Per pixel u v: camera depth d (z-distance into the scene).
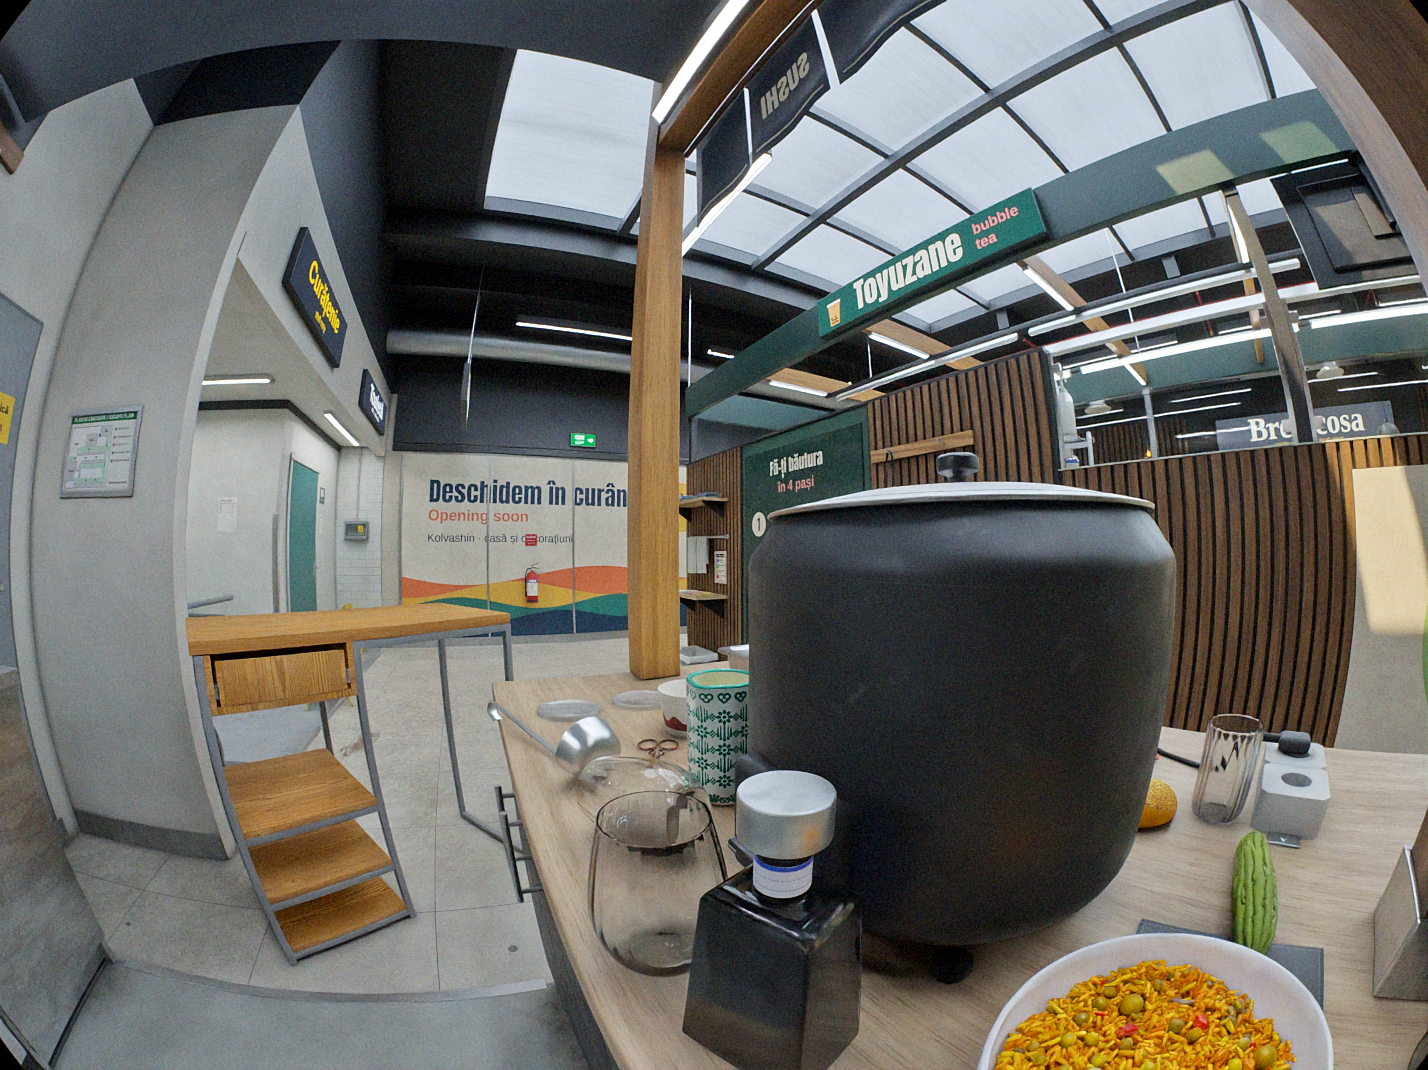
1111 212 1.296
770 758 0.292
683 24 0.815
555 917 0.303
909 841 0.211
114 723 0.766
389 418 5.157
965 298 5.484
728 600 4.095
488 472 5.759
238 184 0.977
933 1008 0.183
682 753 0.626
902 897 0.209
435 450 5.432
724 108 0.897
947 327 6.084
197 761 0.964
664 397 1.050
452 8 0.608
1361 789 0.158
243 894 0.831
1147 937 0.133
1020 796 0.191
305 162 1.363
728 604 4.094
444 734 2.708
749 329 6.199
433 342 4.692
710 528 4.396
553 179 3.448
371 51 1.409
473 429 5.675
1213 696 1.084
